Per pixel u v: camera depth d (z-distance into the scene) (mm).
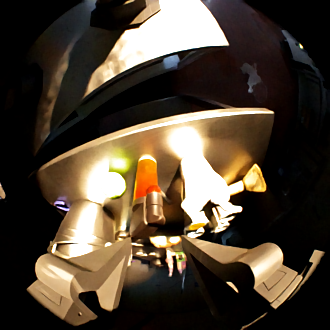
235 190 272
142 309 1626
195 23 127
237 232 4302
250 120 184
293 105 799
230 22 290
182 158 230
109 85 600
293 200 1090
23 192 871
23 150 872
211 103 377
